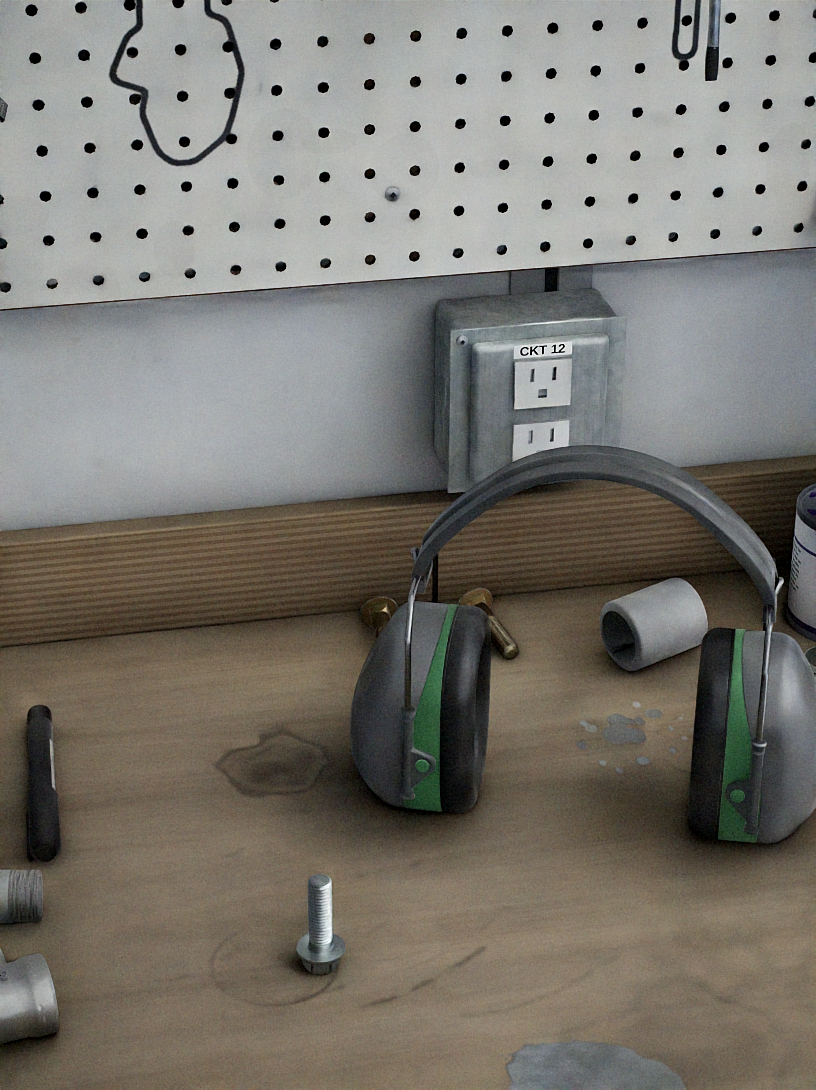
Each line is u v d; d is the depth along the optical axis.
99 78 1.221
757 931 1.149
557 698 1.334
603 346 1.319
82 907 1.163
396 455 1.395
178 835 1.217
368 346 1.357
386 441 1.389
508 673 1.357
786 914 1.160
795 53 1.296
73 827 1.223
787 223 1.345
